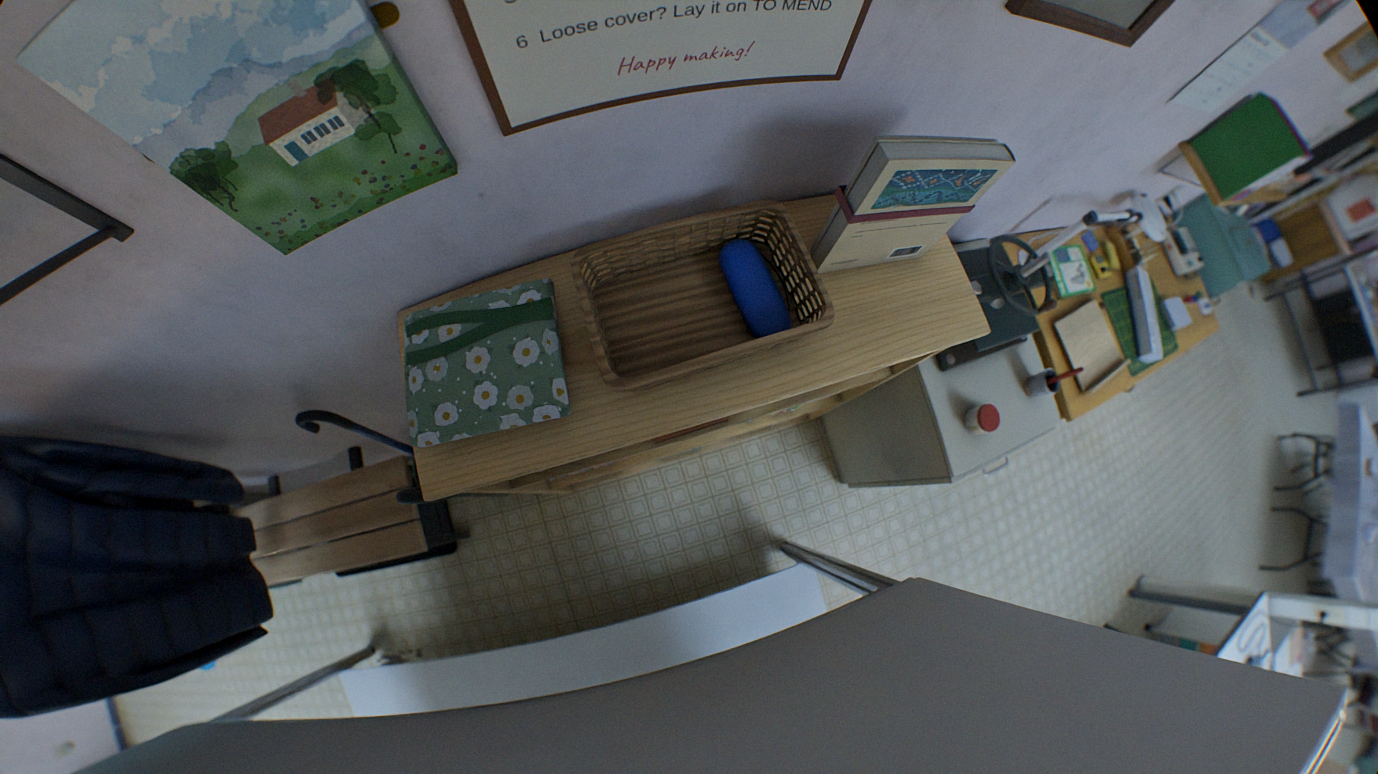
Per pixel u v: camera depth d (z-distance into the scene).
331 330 0.587
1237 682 0.139
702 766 0.379
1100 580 1.571
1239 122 0.443
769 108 0.456
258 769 0.398
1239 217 0.986
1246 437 1.769
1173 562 1.588
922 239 0.586
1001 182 0.741
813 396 0.952
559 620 1.513
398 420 1.123
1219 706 0.136
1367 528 0.871
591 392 0.598
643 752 0.435
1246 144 0.449
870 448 1.324
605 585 1.546
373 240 0.451
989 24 0.331
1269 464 1.738
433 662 1.244
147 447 0.598
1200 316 1.066
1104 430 1.723
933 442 0.972
